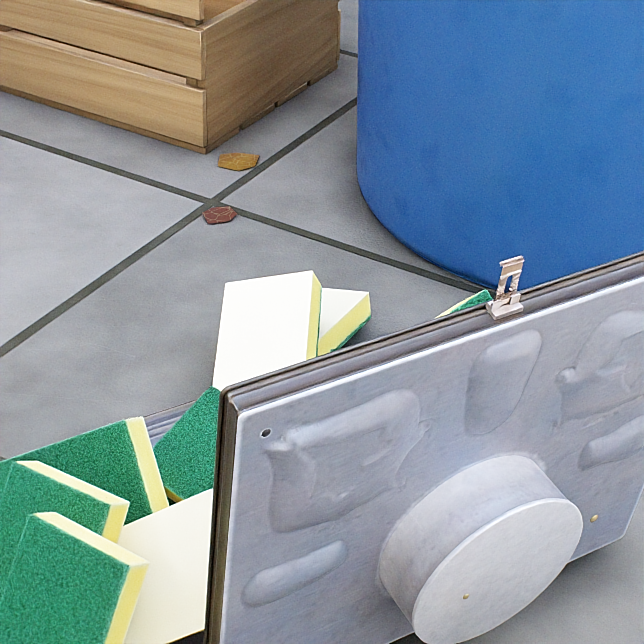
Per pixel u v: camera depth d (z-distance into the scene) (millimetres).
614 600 1022
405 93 1354
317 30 1803
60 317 1334
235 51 1633
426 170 1372
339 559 822
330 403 713
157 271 1413
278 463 721
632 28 1172
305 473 734
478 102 1279
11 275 1399
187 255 1443
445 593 834
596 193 1278
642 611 1013
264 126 1724
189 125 1634
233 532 745
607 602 1020
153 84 1632
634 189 1270
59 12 1658
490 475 836
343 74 1876
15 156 1633
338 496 769
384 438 753
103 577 854
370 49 1408
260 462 715
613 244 1310
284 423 703
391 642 980
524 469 851
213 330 1321
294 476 733
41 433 1176
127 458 954
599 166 1260
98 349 1288
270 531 765
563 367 821
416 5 1286
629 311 819
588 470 934
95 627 855
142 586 913
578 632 993
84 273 1406
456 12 1246
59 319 1331
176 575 902
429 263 1442
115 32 1624
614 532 1030
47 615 874
